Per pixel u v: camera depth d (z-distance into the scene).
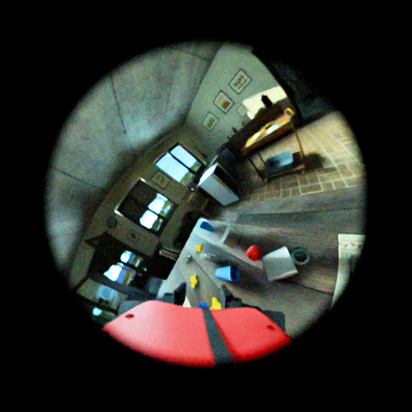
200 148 3.171
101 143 0.718
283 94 0.832
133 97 0.615
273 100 1.067
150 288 2.473
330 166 0.469
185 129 2.894
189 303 0.329
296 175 0.883
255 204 0.799
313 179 0.645
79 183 0.654
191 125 2.741
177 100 1.396
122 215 1.761
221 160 2.120
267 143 1.971
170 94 1.084
